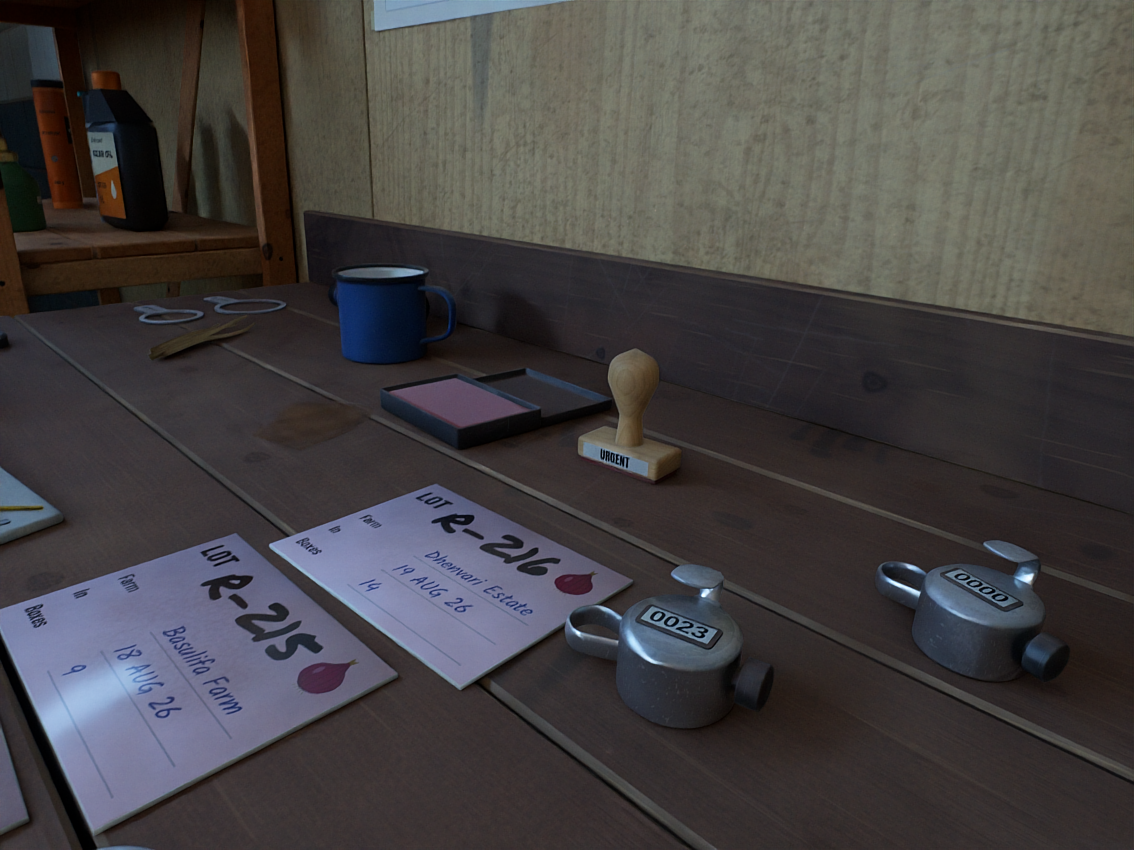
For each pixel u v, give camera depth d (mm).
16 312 902
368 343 677
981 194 468
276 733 252
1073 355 433
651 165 642
